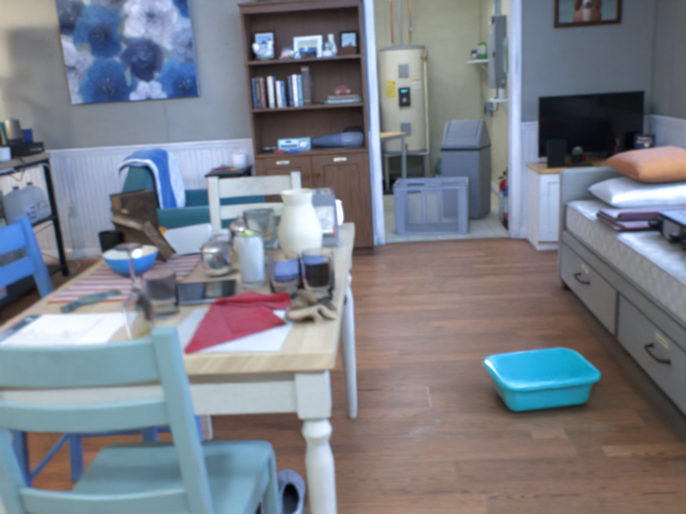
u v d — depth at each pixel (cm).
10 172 415.4
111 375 104.7
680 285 236.6
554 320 349.0
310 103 474.7
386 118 754.6
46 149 520.5
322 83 493.7
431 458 231.6
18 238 205.9
